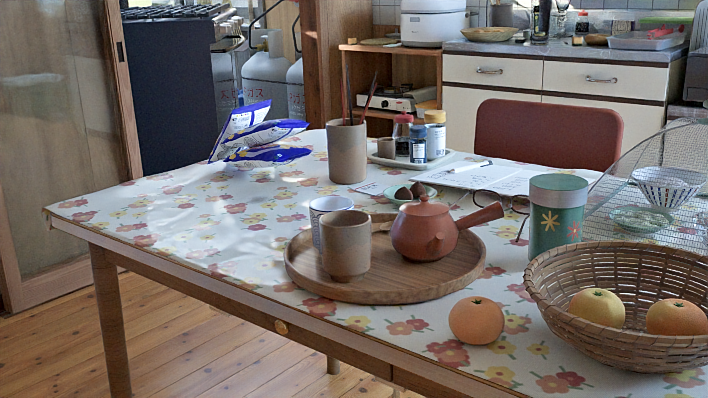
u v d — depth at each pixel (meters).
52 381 2.047
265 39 4.153
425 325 0.863
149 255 1.123
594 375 0.750
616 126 1.557
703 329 0.765
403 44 3.250
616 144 1.564
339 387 1.967
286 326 1.004
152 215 1.283
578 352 0.795
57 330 2.336
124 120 2.642
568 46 2.612
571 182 0.992
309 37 3.491
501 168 1.448
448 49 2.882
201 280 1.046
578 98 2.586
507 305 0.907
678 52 2.407
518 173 1.409
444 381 0.786
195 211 1.295
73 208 1.326
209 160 1.532
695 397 0.694
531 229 1.015
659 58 2.368
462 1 3.186
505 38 2.842
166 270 1.102
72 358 2.164
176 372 2.069
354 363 0.966
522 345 0.813
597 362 0.775
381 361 0.930
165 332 2.297
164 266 1.103
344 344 0.878
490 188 1.289
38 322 2.394
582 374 0.753
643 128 2.466
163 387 1.997
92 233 1.227
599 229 1.145
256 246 1.125
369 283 0.964
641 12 2.872
